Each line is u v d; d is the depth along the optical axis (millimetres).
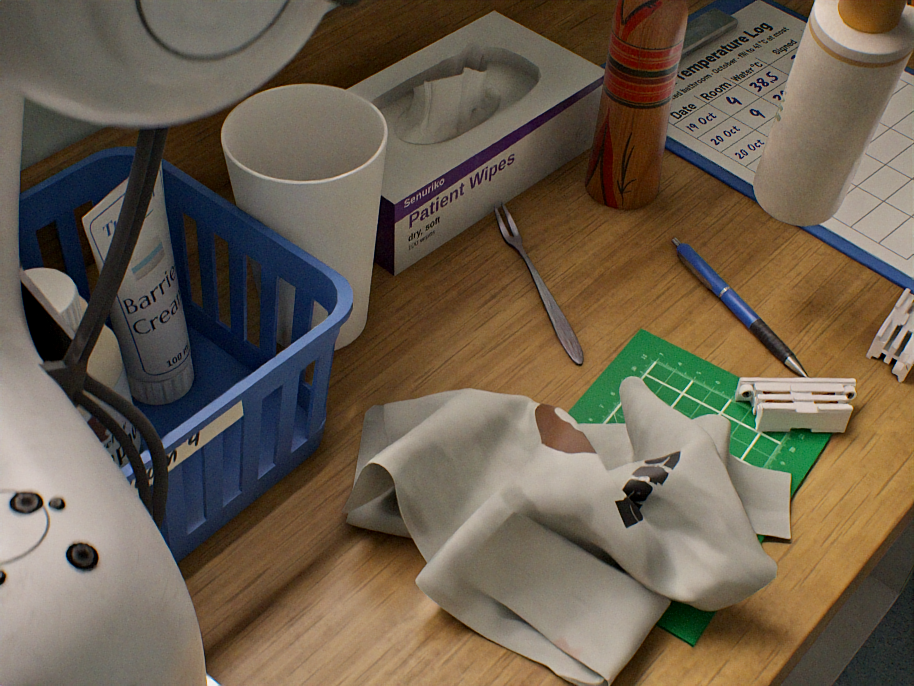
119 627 308
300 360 619
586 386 745
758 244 842
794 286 814
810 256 836
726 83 968
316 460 698
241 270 695
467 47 842
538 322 782
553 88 856
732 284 813
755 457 709
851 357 771
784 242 845
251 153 713
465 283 804
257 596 635
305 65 861
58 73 203
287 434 656
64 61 201
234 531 662
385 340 765
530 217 853
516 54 885
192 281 795
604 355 764
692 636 626
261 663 609
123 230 339
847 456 715
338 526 667
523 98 847
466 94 834
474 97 843
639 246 836
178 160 813
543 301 787
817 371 762
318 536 662
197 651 349
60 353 400
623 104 806
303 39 230
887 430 730
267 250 669
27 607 298
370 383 740
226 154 660
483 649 619
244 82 226
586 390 740
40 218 690
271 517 670
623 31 774
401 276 806
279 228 673
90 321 363
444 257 821
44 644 297
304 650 615
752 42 1011
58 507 315
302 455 686
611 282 810
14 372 356
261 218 673
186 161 819
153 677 320
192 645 342
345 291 635
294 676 605
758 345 775
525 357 760
